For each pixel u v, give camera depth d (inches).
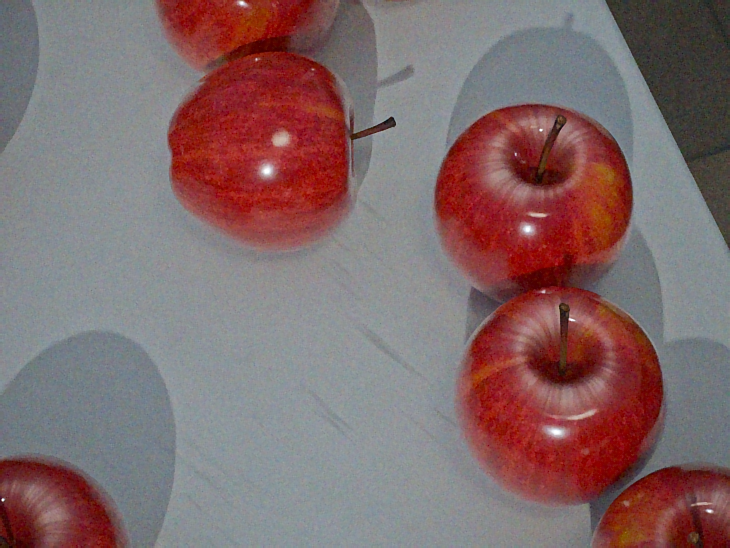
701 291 31.72
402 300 31.75
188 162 30.43
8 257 32.30
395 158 33.11
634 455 28.06
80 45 34.42
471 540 29.66
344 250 32.24
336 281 31.95
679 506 26.83
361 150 33.21
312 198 30.18
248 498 30.08
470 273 30.16
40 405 30.94
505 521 29.80
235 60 31.02
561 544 29.60
